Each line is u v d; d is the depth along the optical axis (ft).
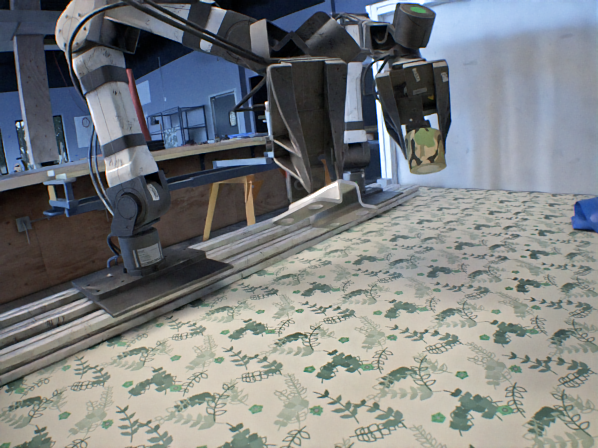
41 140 13.073
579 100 2.713
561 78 2.756
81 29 1.363
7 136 27.034
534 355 0.993
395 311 1.415
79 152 32.391
